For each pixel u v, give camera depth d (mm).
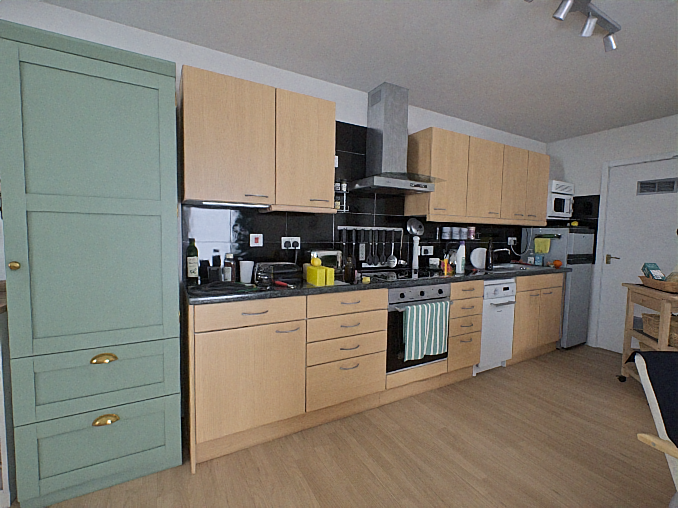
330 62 2172
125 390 1493
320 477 1594
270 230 2299
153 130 1485
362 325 2050
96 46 1331
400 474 1624
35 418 1340
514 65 2167
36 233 1308
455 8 1631
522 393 2481
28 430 1331
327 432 1954
